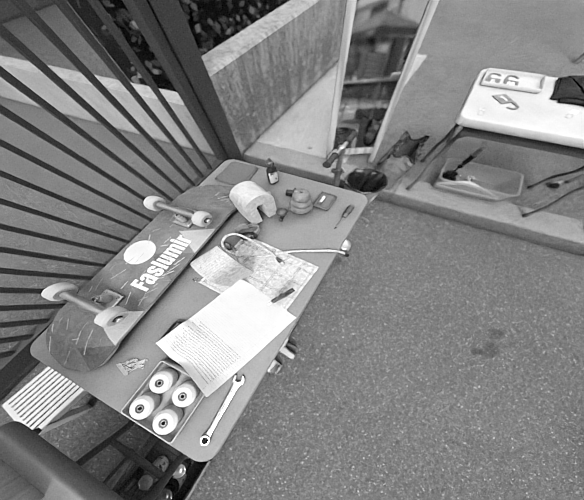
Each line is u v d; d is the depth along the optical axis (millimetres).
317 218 629
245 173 717
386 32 860
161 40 824
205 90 1074
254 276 552
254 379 451
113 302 479
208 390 425
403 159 1150
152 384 426
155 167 1108
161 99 954
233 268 438
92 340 460
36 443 443
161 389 421
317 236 602
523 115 805
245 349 477
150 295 493
